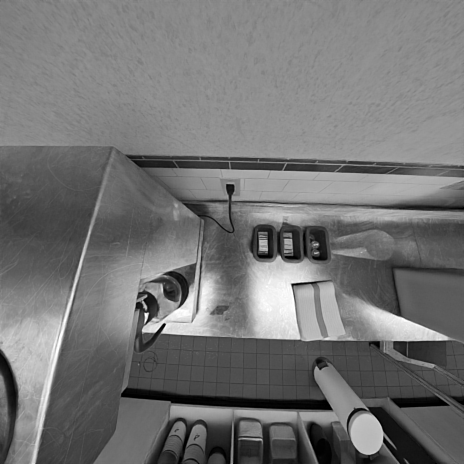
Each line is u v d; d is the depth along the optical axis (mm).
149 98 168
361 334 472
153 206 232
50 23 108
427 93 149
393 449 826
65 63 135
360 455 875
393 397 1118
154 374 1180
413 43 113
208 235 560
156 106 178
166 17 106
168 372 1183
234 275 523
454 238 547
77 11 103
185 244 378
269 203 484
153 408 996
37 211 133
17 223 131
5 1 96
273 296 505
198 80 148
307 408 1081
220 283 517
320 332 460
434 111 167
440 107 162
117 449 765
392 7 96
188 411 1025
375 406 1097
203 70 140
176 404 1045
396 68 130
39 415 96
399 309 488
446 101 155
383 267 524
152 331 481
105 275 147
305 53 124
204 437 921
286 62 131
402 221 566
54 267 121
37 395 98
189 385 1160
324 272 522
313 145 235
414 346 997
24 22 107
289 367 1184
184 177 358
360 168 282
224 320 488
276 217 576
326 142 227
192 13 104
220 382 1163
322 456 895
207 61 132
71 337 116
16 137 234
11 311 112
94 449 133
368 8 97
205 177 355
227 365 1193
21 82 151
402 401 1110
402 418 996
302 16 103
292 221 571
